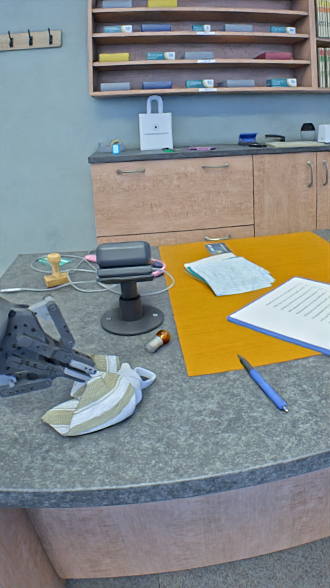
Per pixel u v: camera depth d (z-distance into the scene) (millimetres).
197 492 331
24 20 2273
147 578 693
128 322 642
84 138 2439
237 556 710
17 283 810
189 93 2415
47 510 598
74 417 385
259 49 2594
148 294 768
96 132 2452
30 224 2419
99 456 352
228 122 2624
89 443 370
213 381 493
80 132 2430
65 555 618
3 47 2246
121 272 570
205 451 366
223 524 686
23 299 732
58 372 390
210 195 2201
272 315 662
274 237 1127
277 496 703
